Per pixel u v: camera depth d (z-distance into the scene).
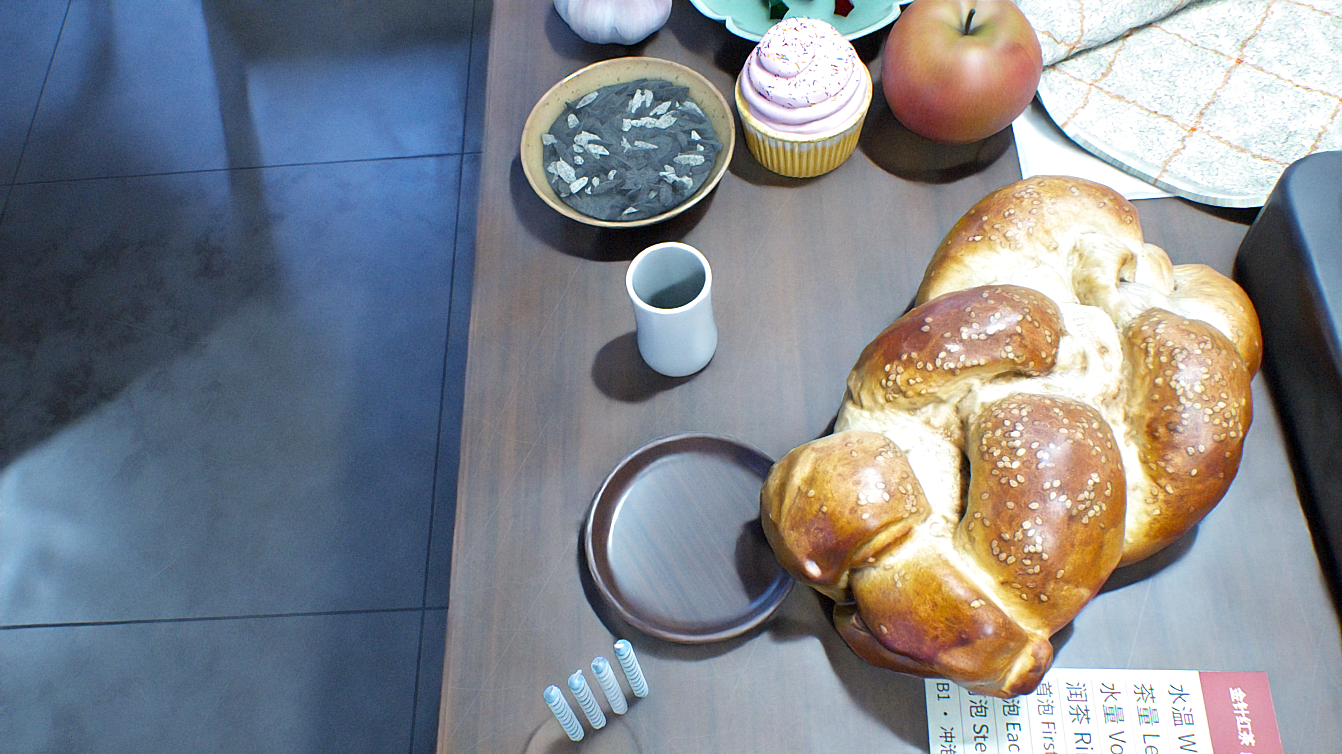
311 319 1.419
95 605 1.266
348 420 1.347
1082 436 0.403
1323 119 0.538
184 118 1.599
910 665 0.420
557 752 0.439
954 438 0.432
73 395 1.399
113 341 1.431
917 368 0.428
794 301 0.524
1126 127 0.546
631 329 0.525
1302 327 0.455
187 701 1.205
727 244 0.542
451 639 0.467
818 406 0.498
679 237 0.547
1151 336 0.426
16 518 1.326
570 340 0.525
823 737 0.432
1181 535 0.430
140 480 1.334
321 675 1.204
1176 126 0.544
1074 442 0.401
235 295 1.447
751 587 0.458
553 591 0.469
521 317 0.534
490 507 0.489
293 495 1.307
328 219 1.491
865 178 0.553
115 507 1.321
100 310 1.455
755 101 0.531
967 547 0.408
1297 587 0.442
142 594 1.267
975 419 0.421
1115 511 0.402
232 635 1.234
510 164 0.578
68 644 1.247
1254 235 0.494
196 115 1.599
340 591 1.247
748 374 0.508
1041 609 0.401
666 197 0.535
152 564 1.283
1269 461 0.467
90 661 1.235
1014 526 0.396
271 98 1.602
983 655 0.394
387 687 1.192
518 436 0.504
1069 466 0.397
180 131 1.588
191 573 1.273
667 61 0.568
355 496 1.299
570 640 0.459
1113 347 0.436
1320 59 0.555
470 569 0.477
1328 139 0.533
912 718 0.433
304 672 1.208
